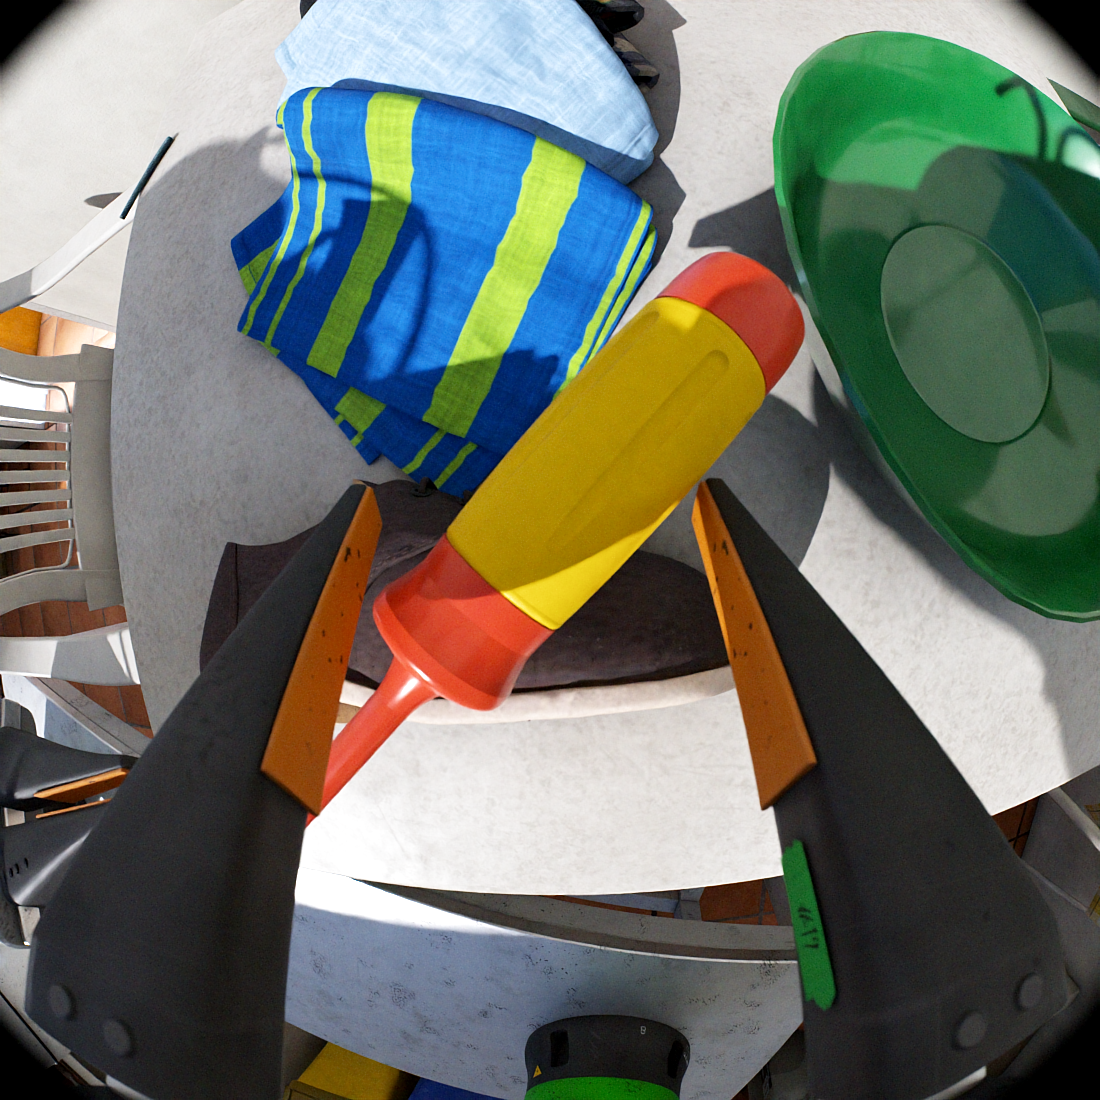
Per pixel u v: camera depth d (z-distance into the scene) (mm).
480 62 144
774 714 60
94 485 591
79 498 565
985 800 179
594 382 88
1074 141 88
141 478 242
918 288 168
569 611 91
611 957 311
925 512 114
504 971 326
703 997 302
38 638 404
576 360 196
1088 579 118
